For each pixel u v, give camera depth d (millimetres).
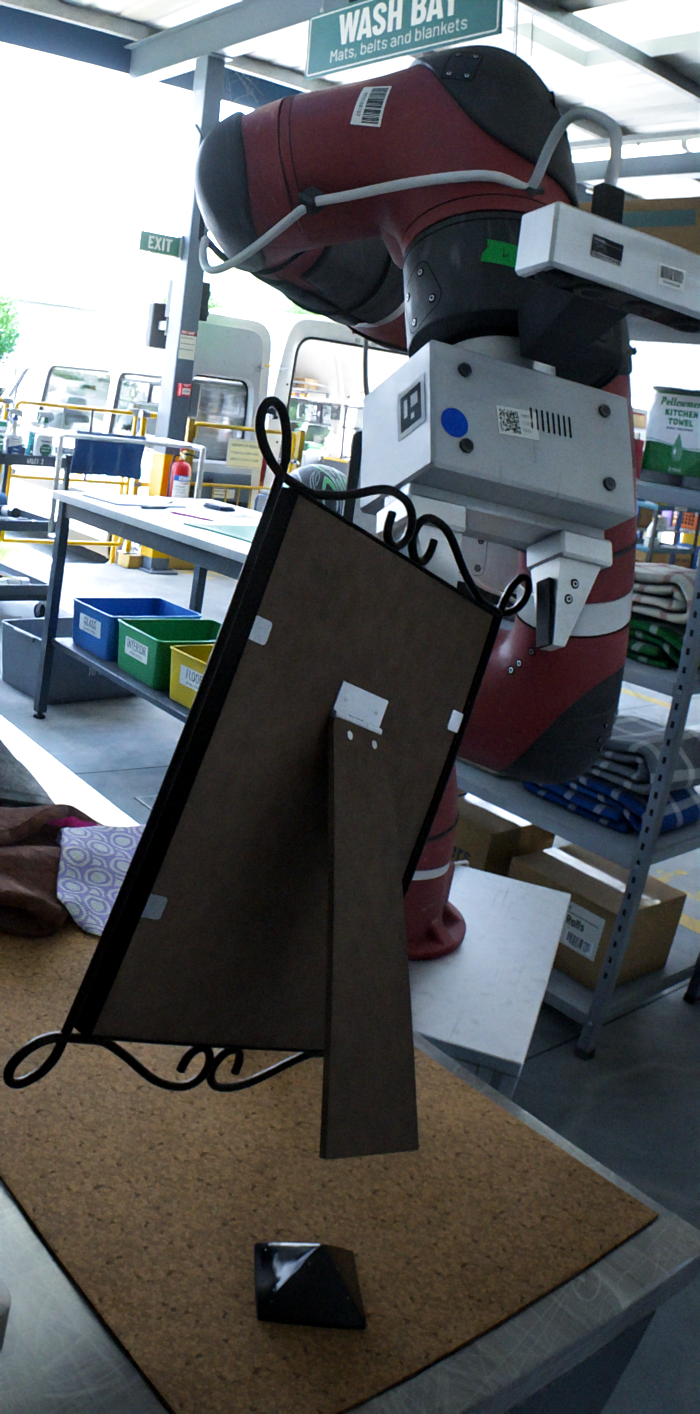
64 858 836
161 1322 390
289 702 355
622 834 2069
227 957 351
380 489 373
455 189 464
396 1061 316
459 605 404
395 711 388
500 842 2422
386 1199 474
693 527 9738
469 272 446
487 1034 914
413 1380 354
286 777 358
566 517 428
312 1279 399
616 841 2030
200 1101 559
